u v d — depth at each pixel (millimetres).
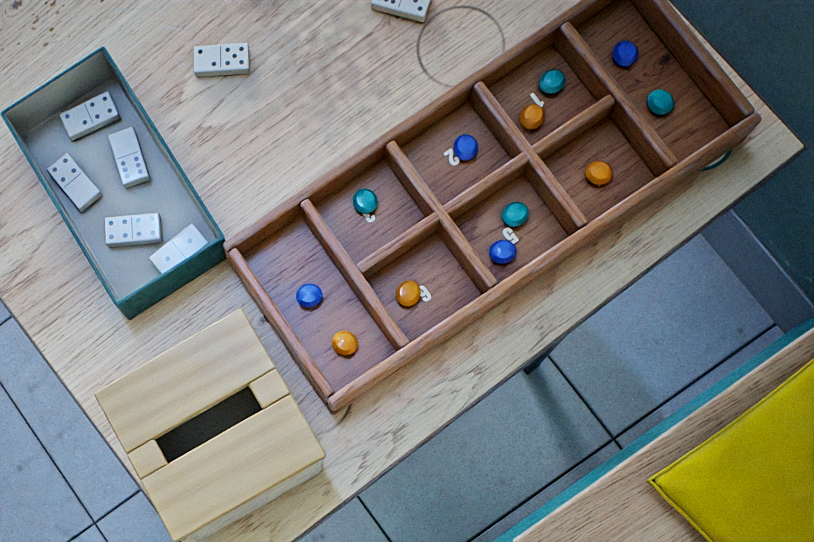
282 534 674
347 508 1389
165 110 716
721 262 1364
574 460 1360
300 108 704
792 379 878
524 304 671
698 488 863
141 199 708
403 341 642
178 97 716
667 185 639
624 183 660
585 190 662
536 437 1369
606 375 1367
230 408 683
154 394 603
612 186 660
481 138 674
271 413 593
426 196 650
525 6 692
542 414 1372
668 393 1355
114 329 703
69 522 1434
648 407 1356
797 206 1156
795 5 965
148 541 1418
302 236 682
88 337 705
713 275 1364
